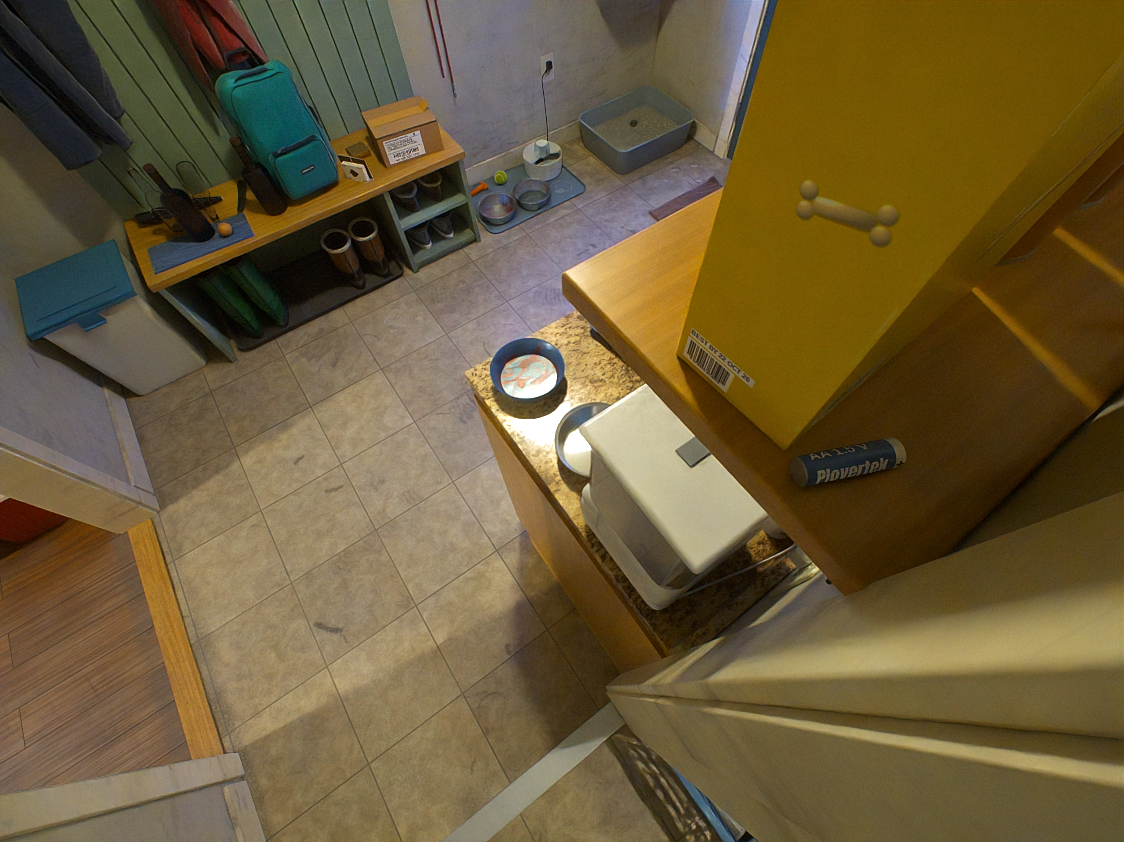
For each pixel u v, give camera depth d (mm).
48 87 1376
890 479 231
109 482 1581
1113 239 302
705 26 2318
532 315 2148
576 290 292
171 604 1599
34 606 1607
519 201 2425
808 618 237
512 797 1345
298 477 1807
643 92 2723
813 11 124
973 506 224
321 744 1414
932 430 243
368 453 1848
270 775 1381
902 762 117
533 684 1477
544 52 2289
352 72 1881
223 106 1564
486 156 2506
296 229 1798
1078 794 74
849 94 128
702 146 2688
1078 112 103
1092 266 292
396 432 1888
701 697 323
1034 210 193
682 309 281
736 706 250
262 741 1419
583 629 1547
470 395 1961
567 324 977
